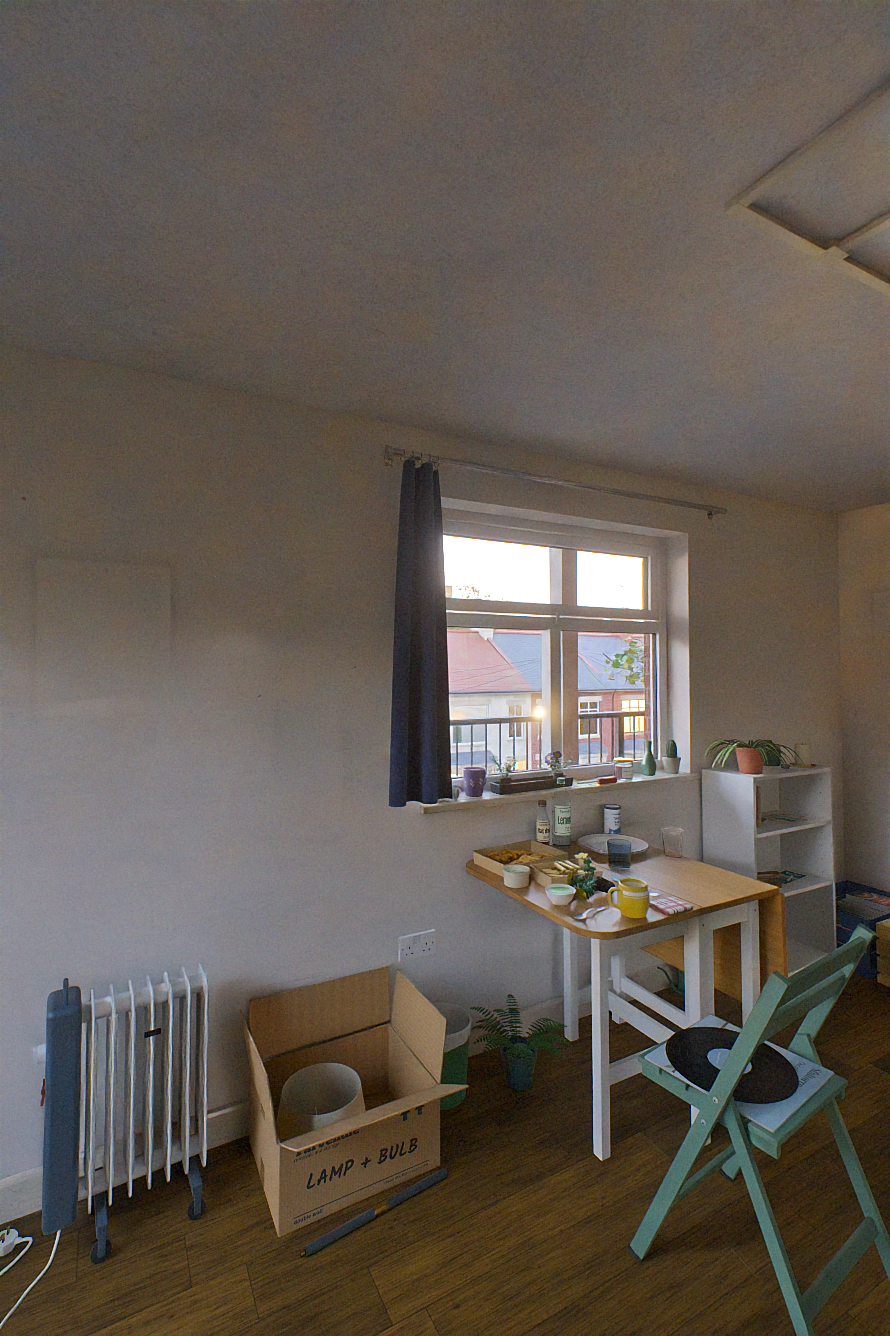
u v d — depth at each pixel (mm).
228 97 975
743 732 3142
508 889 2003
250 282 1432
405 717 2132
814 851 3075
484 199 1182
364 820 2164
